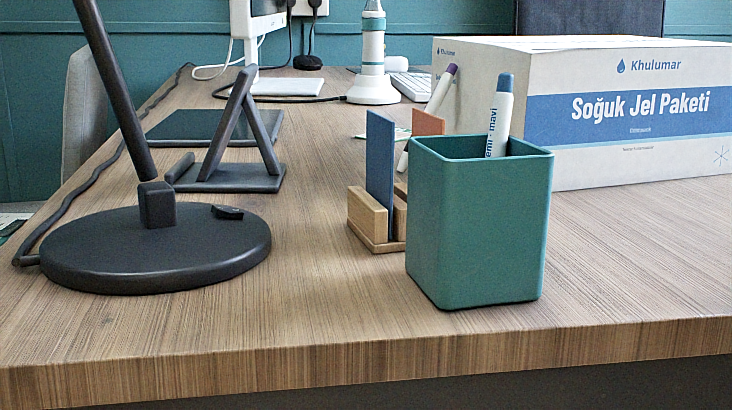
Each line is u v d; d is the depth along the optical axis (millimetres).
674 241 536
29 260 458
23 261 456
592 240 536
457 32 1996
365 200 517
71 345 366
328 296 430
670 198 654
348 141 898
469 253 401
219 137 646
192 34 1881
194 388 366
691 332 411
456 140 453
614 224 576
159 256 446
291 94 1299
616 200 645
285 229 553
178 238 472
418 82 1380
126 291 426
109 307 411
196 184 653
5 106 1848
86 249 457
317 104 1209
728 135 734
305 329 387
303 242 524
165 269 431
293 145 870
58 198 630
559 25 1895
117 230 484
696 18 2115
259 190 653
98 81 1282
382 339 377
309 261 487
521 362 397
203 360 362
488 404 413
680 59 681
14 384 349
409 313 408
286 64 1845
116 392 359
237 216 521
